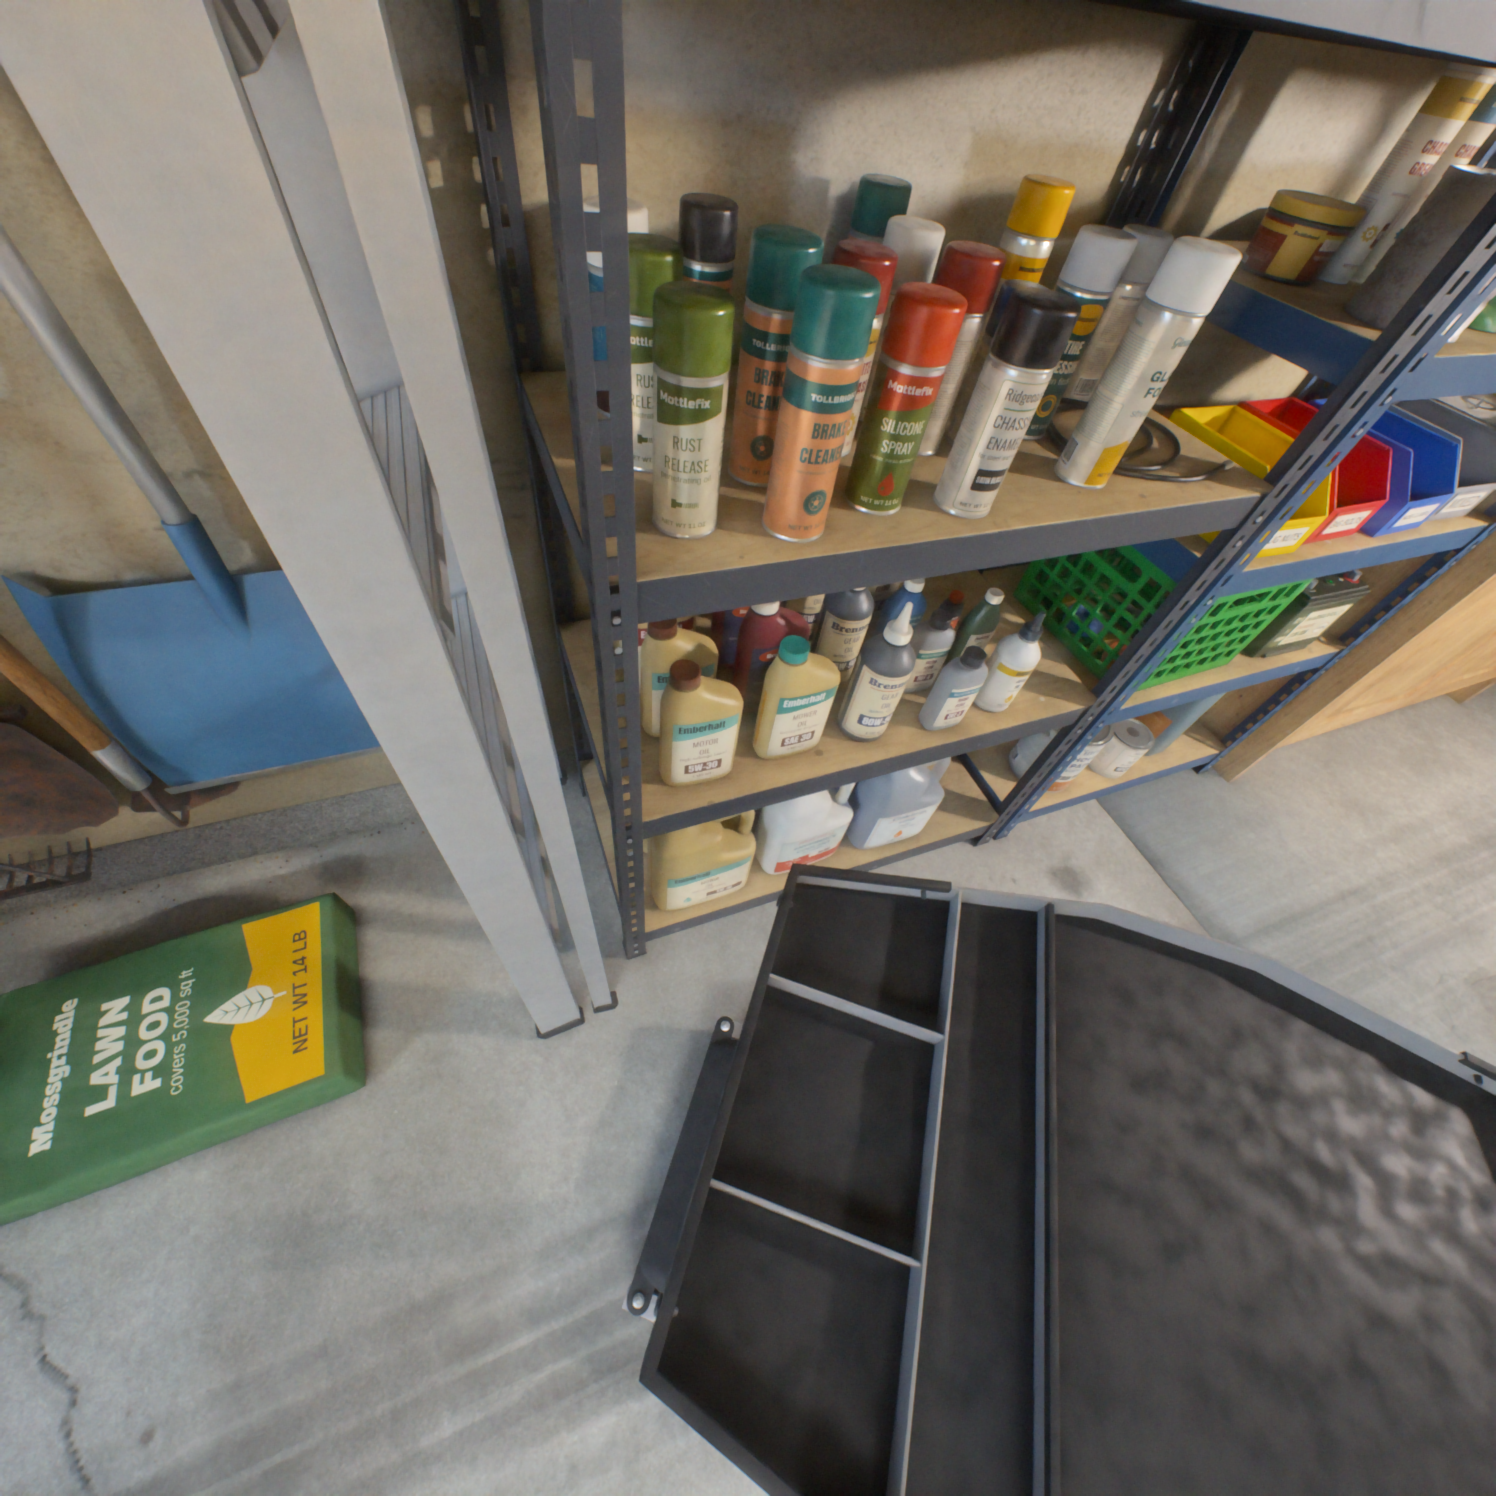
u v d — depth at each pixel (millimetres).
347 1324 912
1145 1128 525
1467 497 1110
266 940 1124
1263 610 1186
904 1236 462
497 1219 1004
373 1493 818
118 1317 892
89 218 259
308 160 540
